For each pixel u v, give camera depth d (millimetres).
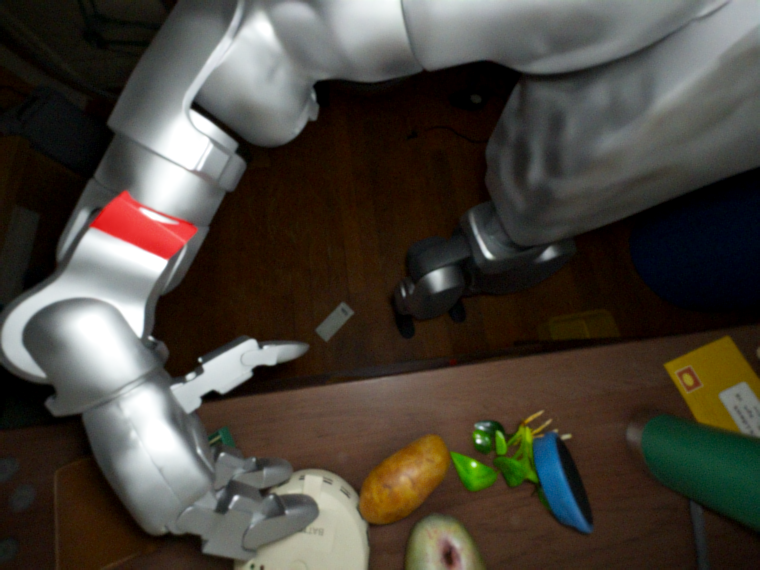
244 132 170
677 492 294
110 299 145
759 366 333
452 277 452
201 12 125
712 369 329
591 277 1200
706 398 319
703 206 956
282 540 243
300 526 186
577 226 248
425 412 310
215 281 1154
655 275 1118
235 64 132
